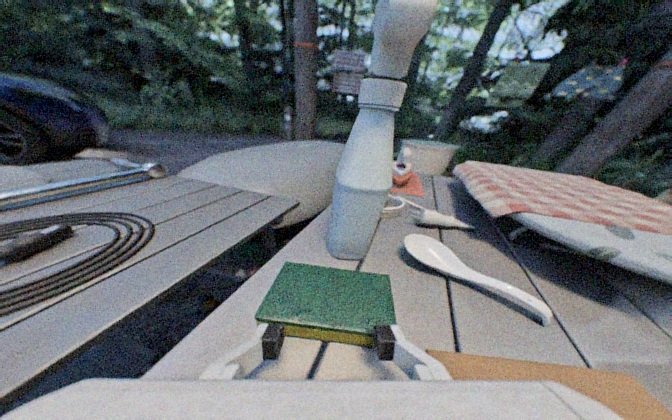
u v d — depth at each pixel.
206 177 0.733
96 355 0.586
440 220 0.323
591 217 0.258
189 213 0.340
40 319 0.167
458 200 0.475
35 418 0.062
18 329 0.159
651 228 0.243
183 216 0.330
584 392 0.136
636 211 0.299
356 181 0.170
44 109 1.825
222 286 0.352
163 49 5.231
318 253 0.251
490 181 0.369
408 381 0.080
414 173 0.670
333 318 0.144
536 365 0.150
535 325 0.188
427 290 0.214
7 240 0.244
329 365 0.142
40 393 0.514
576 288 0.239
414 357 0.101
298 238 0.276
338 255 0.239
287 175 0.800
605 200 0.336
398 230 0.321
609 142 1.847
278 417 0.065
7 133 1.810
